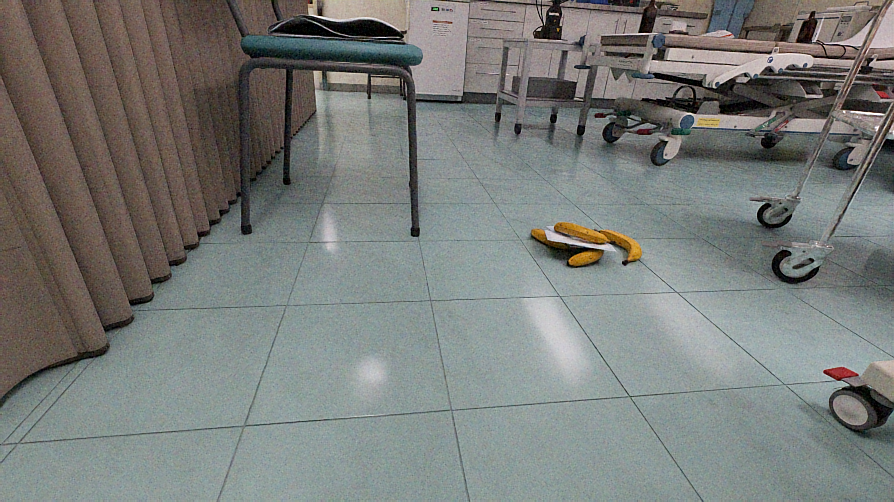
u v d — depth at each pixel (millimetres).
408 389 649
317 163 1759
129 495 479
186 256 983
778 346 805
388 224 1224
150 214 814
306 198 1378
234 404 603
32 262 574
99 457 518
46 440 535
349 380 659
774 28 3578
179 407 593
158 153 846
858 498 529
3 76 532
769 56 1807
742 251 1199
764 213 1368
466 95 3863
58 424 557
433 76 3622
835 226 952
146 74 827
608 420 618
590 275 1017
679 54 1811
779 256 1028
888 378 567
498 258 1070
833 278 1080
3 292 563
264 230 1137
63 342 634
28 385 613
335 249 1061
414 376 675
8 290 567
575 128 2950
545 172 1845
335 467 525
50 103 572
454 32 3486
